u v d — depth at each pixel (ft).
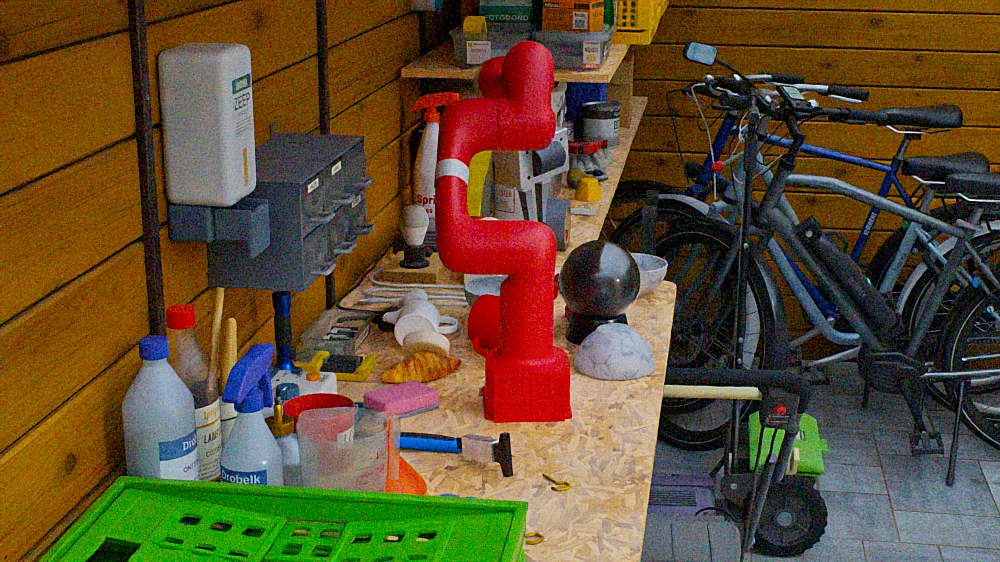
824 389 15.940
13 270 4.641
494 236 6.585
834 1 15.674
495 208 10.440
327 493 5.213
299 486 5.776
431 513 5.183
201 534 5.052
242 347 6.995
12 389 4.672
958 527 12.610
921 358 13.755
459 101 6.868
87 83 5.112
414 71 9.896
